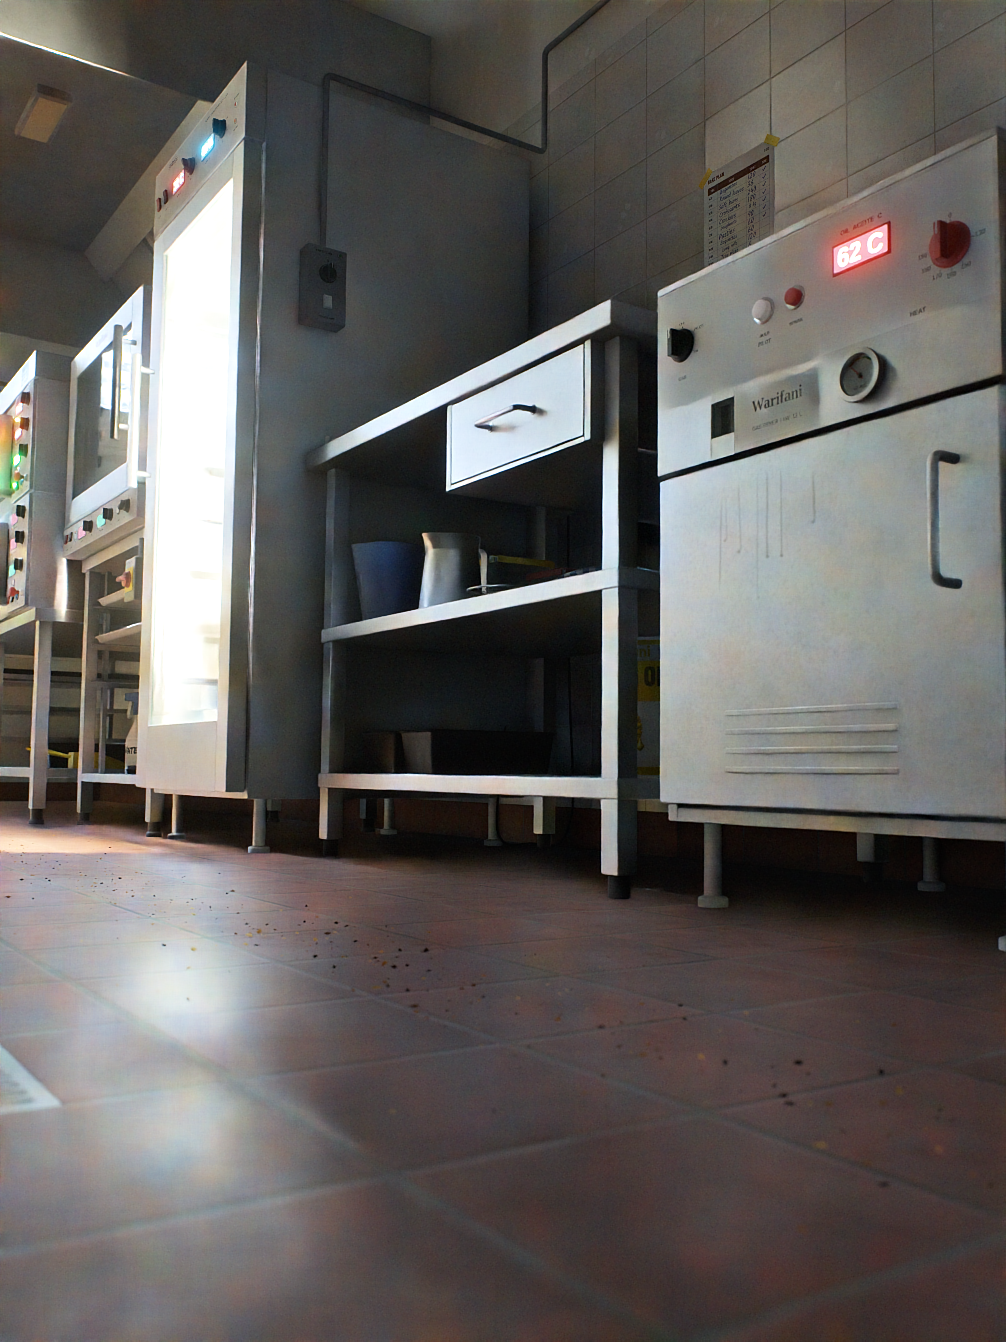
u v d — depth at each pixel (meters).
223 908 1.621
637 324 1.829
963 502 1.319
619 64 2.969
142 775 3.108
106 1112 0.662
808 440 1.513
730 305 1.643
